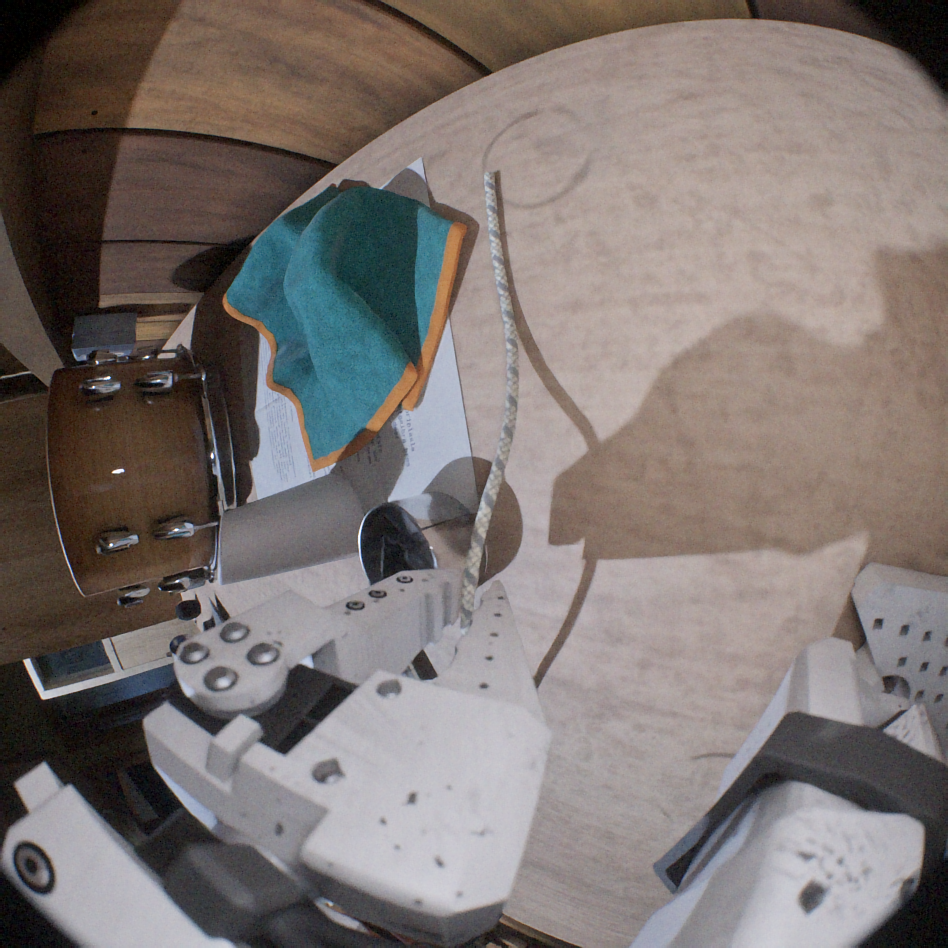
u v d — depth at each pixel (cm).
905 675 5.0
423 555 15.5
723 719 10.5
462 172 14.0
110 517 25.3
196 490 32.0
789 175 6.6
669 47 7.0
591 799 14.4
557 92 10.4
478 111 12.7
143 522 28.1
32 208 9.3
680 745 11.6
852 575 7.6
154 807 368.3
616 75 8.8
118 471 25.7
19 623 46.6
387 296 16.8
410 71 12.2
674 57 7.1
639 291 10.8
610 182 10.4
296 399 23.2
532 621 15.3
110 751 162.5
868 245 5.7
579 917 15.8
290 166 19.4
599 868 14.4
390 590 11.0
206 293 37.8
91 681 100.8
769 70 5.1
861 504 7.4
